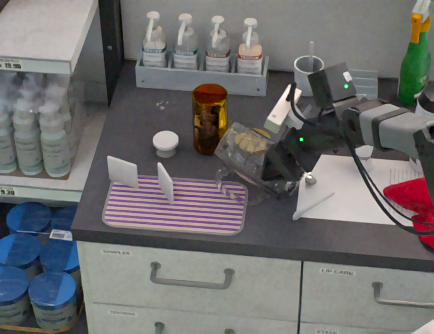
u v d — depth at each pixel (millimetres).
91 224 2007
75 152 2324
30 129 2195
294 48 2287
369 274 1987
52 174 2262
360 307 2048
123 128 2197
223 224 2002
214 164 2121
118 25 2277
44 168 2289
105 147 2156
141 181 2083
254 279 2033
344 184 2079
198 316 2120
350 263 1972
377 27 2229
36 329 2394
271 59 2312
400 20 2211
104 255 2039
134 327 2165
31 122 2187
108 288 2098
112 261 2047
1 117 2196
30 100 2224
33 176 2272
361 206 2037
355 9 2207
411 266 1958
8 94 2230
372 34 2241
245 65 2231
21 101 2232
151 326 2157
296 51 2291
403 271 1972
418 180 2005
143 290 2090
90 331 2222
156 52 2237
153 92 2277
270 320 2104
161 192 2062
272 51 2299
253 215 2022
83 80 2410
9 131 2230
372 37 2246
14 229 2498
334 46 2272
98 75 2396
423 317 2045
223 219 2011
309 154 1921
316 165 2116
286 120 1909
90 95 2436
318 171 2104
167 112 2231
